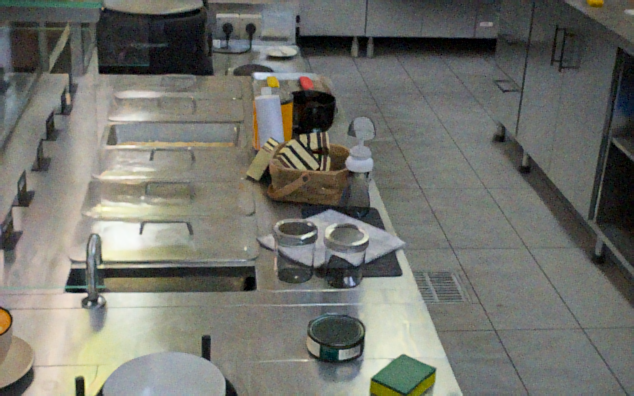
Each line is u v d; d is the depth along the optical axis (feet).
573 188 12.197
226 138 7.355
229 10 11.405
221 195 6.005
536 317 10.637
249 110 7.673
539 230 12.757
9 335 4.092
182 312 4.733
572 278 11.530
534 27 13.629
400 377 4.154
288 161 5.893
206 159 6.562
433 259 11.843
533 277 11.512
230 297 4.890
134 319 4.654
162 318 4.673
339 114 7.673
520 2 14.233
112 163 6.424
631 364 9.834
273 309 4.796
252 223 5.677
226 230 5.542
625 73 10.943
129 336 4.511
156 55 8.791
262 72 9.380
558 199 13.761
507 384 9.411
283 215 5.841
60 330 4.535
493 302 10.909
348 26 20.059
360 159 5.818
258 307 4.809
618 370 9.722
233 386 4.162
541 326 10.462
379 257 5.356
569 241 12.481
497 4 20.192
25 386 4.111
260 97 6.417
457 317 10.567
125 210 5.761
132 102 7.639
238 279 5.367
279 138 6.460
